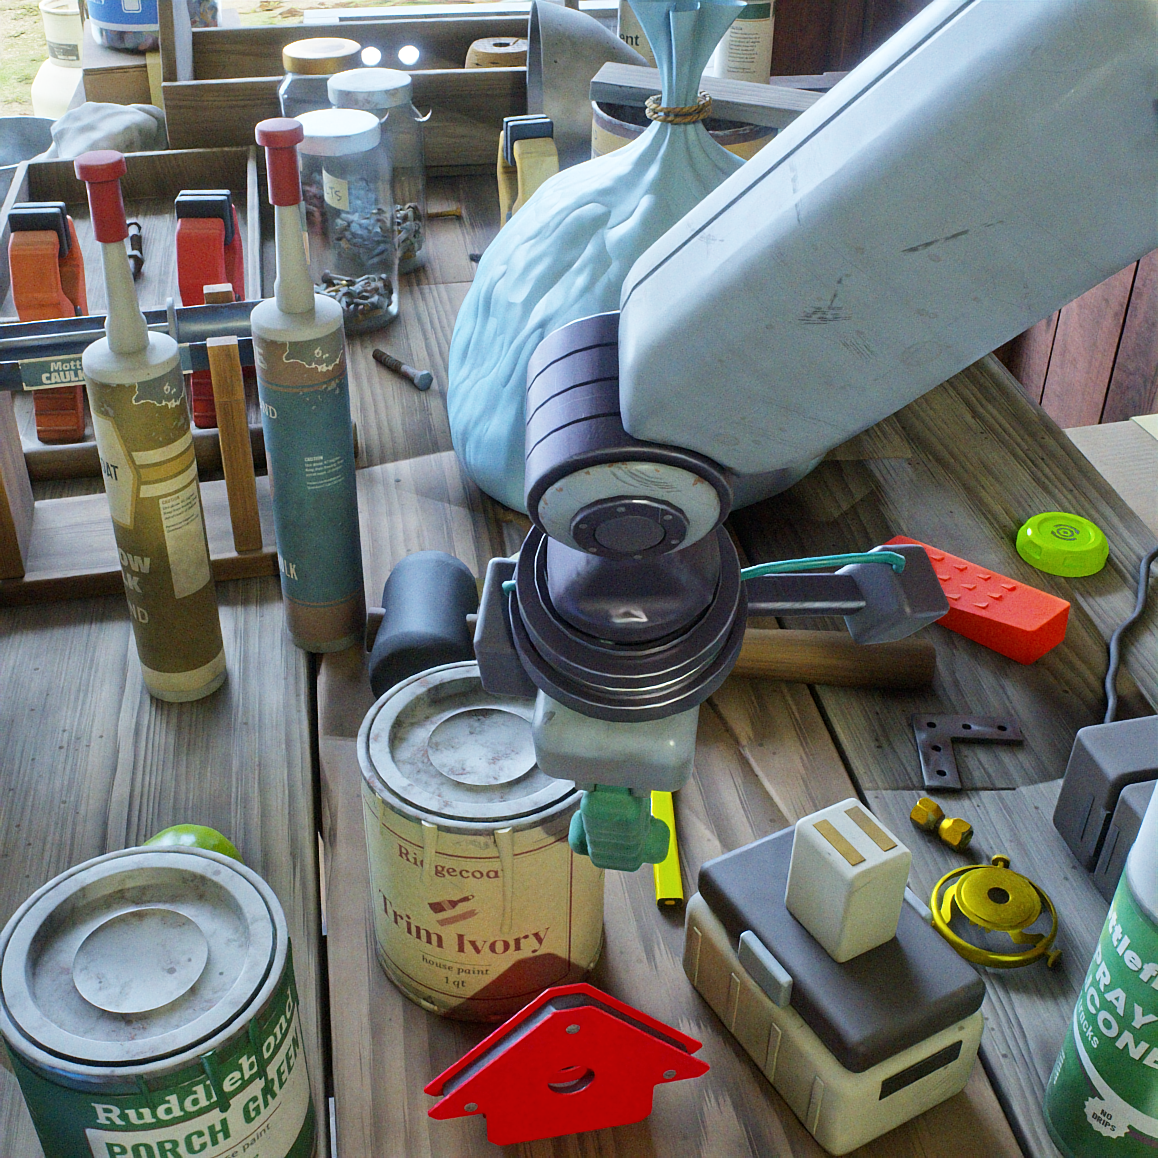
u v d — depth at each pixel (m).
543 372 0.341
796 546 0.971
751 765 0.794
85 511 0.971
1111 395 2.154
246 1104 0.521
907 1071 0.573
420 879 0.607
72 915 0.548
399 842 0.603
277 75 1.682
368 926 0.698
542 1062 0.572
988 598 0.891
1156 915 0.508
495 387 0.949
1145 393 2.059
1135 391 2.085
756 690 0.847
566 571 0.380
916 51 0.247
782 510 1.008
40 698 0.838
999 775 0.787
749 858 0.635
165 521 0.767
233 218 1.065
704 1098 0.619
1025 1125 0.606
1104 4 0.214
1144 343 2.049
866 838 0.576
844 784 0.781
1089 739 0.704
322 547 0.831
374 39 1.673
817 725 0.821
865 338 0.283
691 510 0.331
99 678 0.853
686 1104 0.616
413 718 0.645
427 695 0.652
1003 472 1.052
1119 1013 0.538
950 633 0.892
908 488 1.033
